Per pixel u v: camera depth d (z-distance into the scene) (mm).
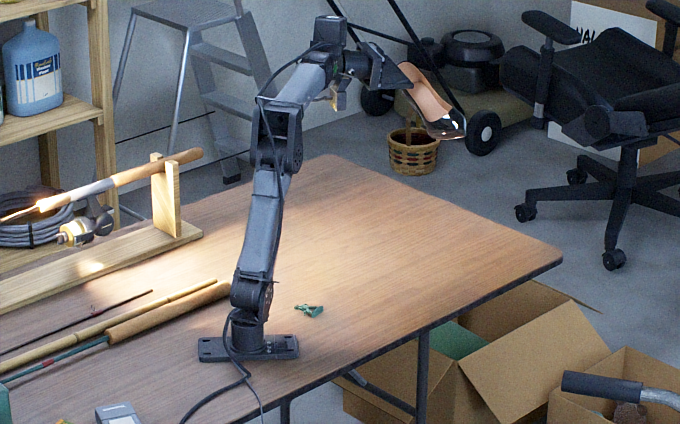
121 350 2621
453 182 5158
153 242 2999
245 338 2583
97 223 2877
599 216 4904
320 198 3248
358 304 2792
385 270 2925
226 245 3024
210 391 2496
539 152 5426
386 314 2757
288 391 2500
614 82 4717
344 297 2818
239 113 4720
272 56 5348
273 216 2585
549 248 3023
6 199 4573
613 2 5290
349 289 2849
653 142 4668
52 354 2603
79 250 2996
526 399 3397
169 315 2711
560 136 5520
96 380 2523
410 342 3459
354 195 3264
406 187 3308
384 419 3652
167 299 2766
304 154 5385
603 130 4359
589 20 5280
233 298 2574
